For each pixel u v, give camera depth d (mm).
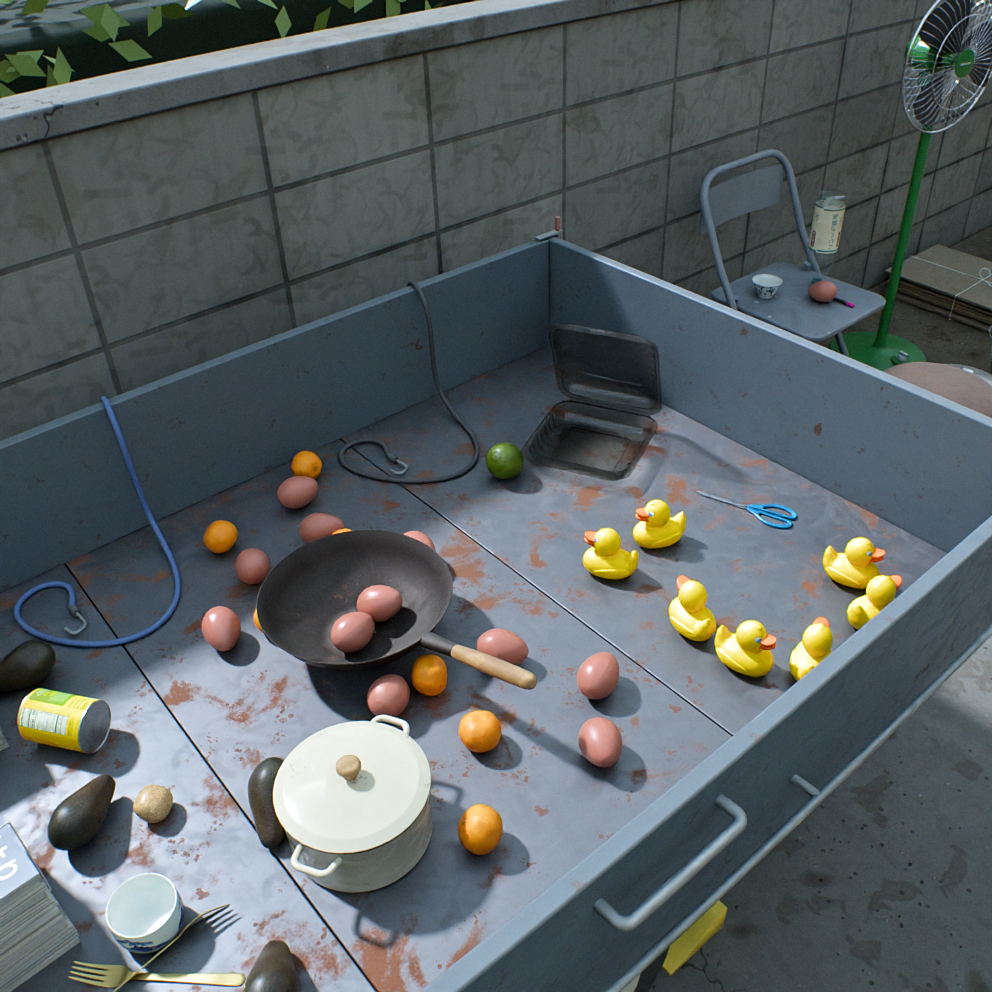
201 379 1676
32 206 1587
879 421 1609
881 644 1126
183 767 1306
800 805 1223
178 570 1639
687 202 2721
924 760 1935
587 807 1236
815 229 2568
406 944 1095
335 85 1850
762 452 1854
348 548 1568
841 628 1475
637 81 2373
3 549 1574
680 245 2791
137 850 1203
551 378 2114
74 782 1290
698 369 1895
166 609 1562
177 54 2258
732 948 1638
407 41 1890
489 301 2047
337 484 1824
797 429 1760
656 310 1917
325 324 1796
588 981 1001
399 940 1099
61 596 1595
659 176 2592
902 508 1647
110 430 1605
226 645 1451
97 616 1553
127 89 1588
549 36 2131
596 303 2050
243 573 1564
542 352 2210
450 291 1962
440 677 1365
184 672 1449
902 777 1905
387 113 1955
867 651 1102
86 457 1599
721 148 2709
